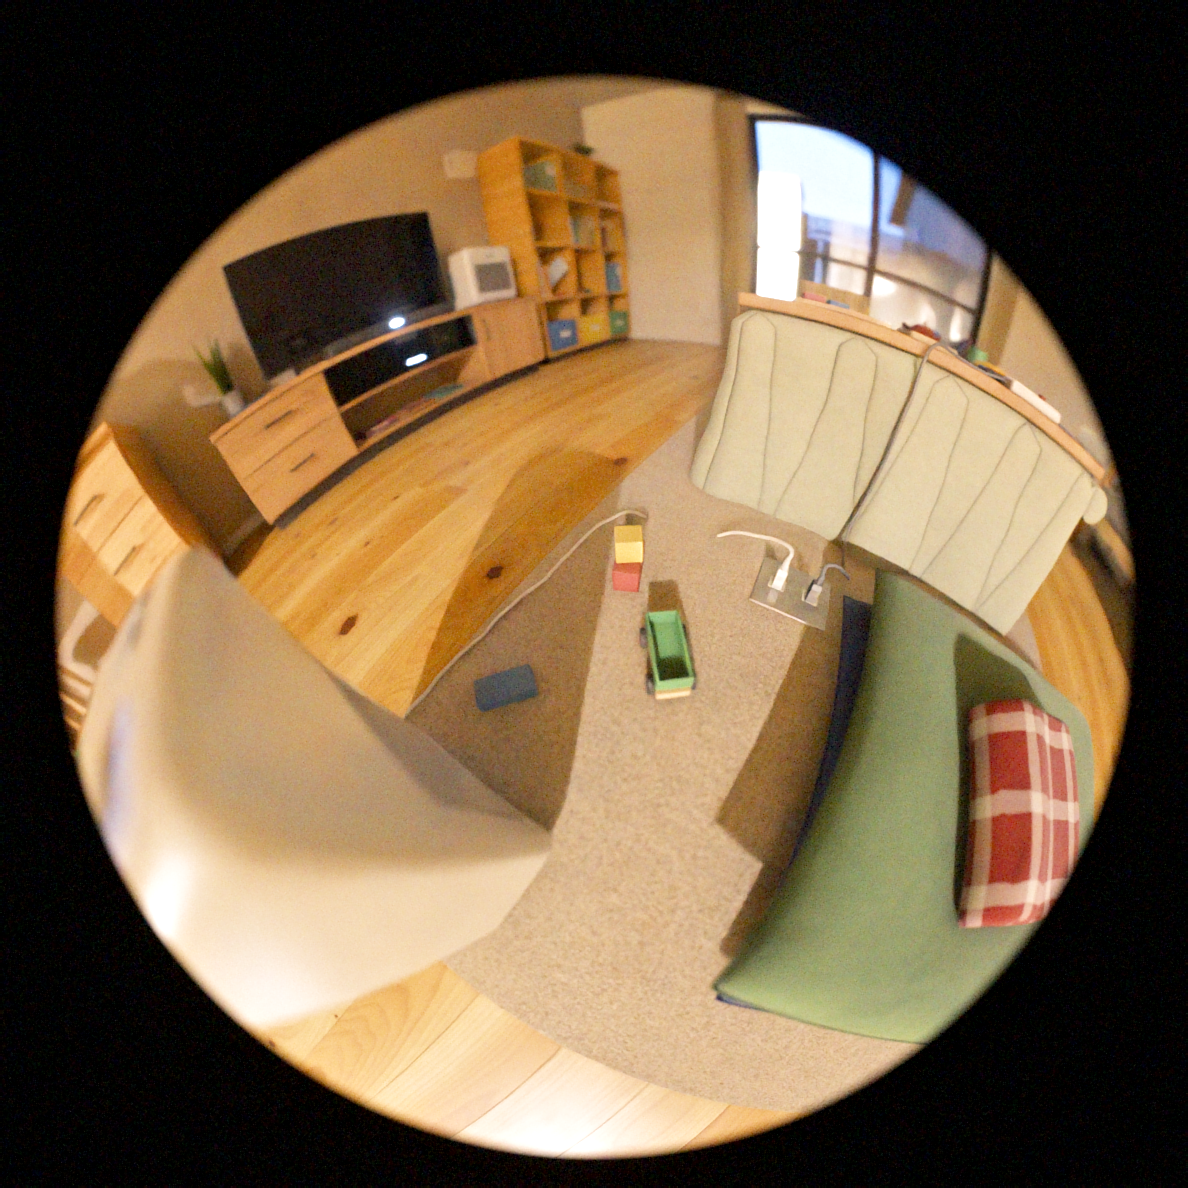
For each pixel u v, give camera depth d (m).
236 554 0.857
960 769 0.184
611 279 1.735
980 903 0.082
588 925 0.250
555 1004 0.191
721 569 0.519
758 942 0.162
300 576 0.660
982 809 0.135
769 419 0.475
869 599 0.453
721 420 0.539
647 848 0.297
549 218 1.090
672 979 0.203
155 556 0.403
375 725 0.183
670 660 0.399
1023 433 0.181
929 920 0.112
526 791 0.345
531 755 0.371
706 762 0.346
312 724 0.097
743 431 0.520
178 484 0.556
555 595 0.517
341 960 0.056
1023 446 0.191
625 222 1.403
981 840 0.119
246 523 0.900
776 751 0.341
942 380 0.245
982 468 0.271
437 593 0.555
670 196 1.103
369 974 0.072
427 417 1.196
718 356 1.650
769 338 0.374
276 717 0.074
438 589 0.561
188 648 0.052
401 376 0.974
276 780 0.050
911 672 0.257
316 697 0.128
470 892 0.137
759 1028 0.144
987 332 0.580
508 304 1.137
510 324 1.219
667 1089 0.107
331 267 0.564
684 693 0.379
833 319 0.298
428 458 0.948
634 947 0.231
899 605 0.316
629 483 0.694
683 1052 0.140
